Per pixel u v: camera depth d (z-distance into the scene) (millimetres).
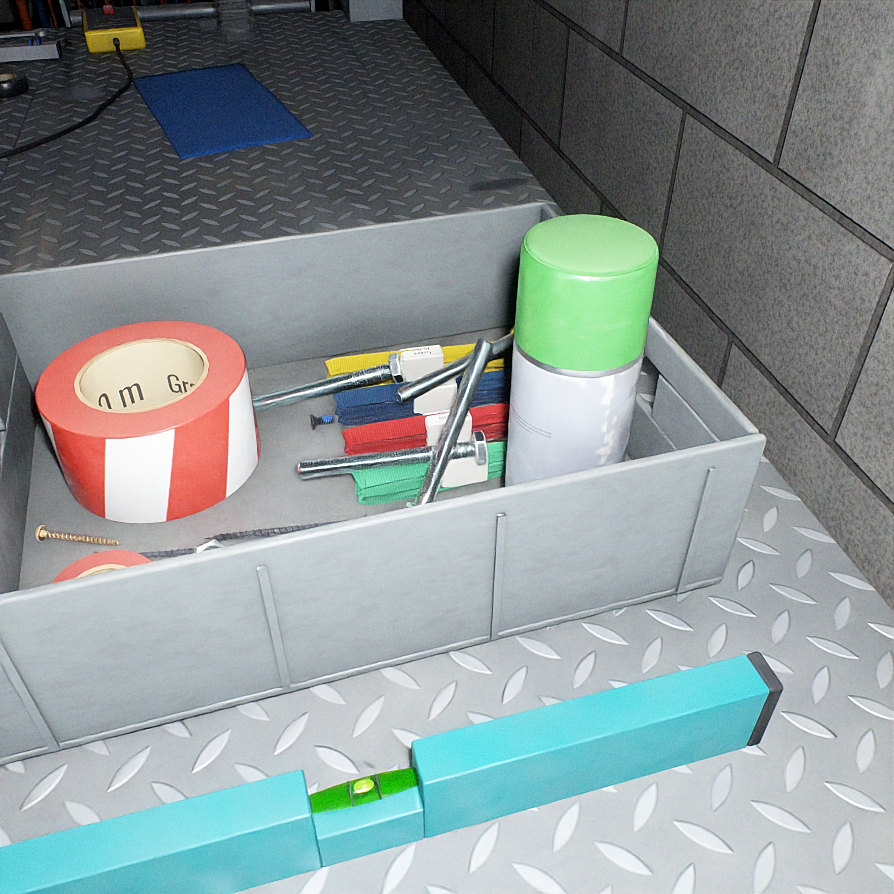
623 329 383
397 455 524
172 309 606
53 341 594
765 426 955
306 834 358
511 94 1631
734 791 409
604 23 1191
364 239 616
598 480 408
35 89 1226
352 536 383
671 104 1046
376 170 995
